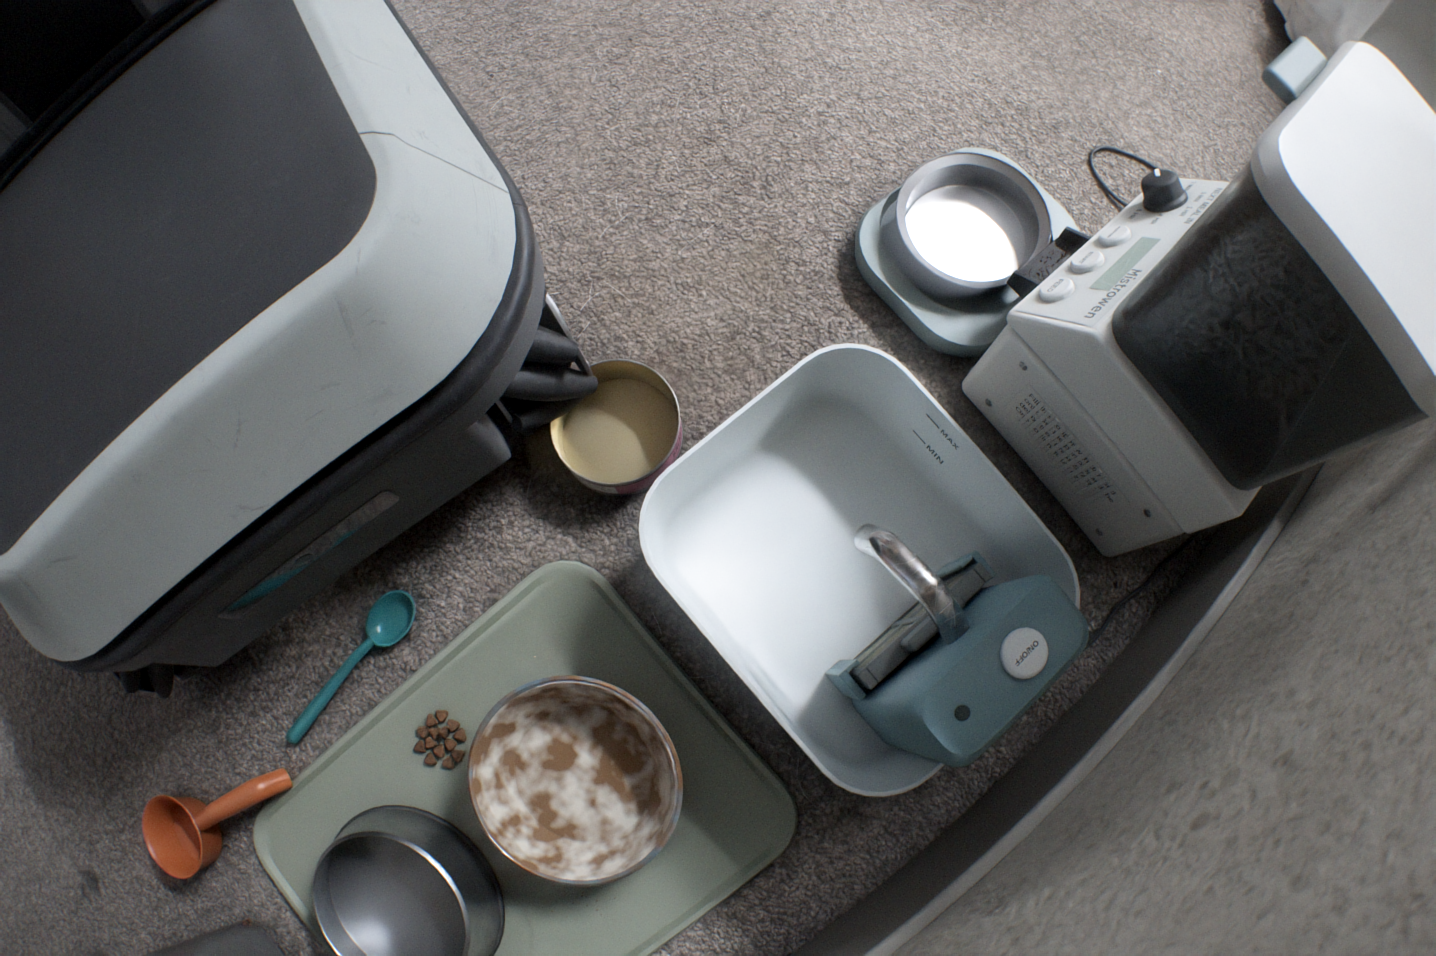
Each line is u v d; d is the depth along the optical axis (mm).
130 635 331
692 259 572
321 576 437
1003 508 464
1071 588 435
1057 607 353
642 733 473
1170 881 248
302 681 496
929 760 422
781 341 555
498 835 433
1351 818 181
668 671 495
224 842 463
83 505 279
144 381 289
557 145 600
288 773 479
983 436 538
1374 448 380
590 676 497
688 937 456
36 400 289
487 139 604
